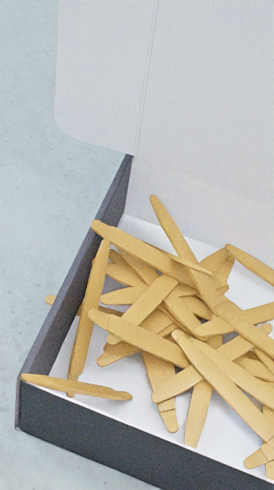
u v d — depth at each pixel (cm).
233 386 81.8
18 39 106.5
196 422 80.6
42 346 76.1
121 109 83.3
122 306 87.8
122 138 86.1
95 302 82.5
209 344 84.6
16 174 95.6
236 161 83.6
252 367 84.3
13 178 95.2
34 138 98.5
